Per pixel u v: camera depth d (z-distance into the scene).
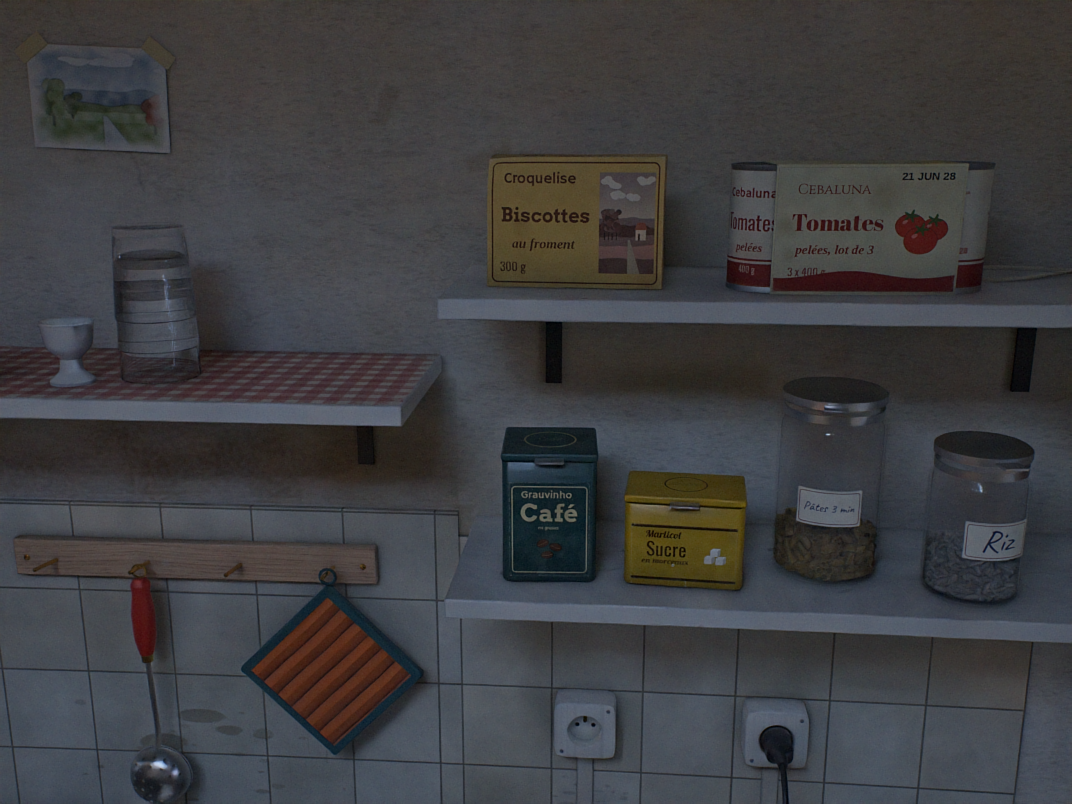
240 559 1.252
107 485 1.265
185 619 1.294
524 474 1.027
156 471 1.256
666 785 1.299
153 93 1.140
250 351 1.200
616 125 1.113
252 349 1.208
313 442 1.231
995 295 0.952
